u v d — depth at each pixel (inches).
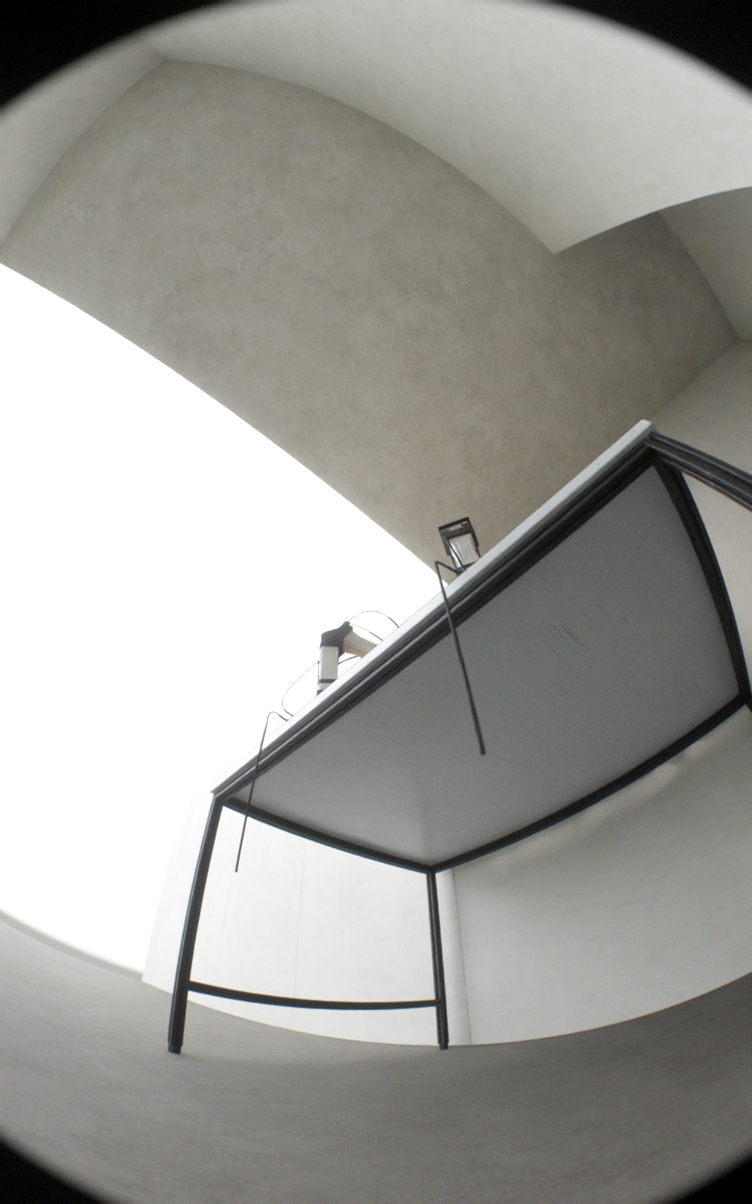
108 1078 6.88
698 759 38.80
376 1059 27.95
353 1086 16.38
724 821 31.56
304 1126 7.91
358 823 47.02
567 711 34.99
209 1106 8.09
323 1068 22.17
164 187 40.80
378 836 49.66
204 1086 11.08
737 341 61.12
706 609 28.26
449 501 94.73
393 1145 6.23
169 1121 4.96
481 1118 8.59
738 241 31.70
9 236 32.86
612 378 74.31
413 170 45.39
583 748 39.01
